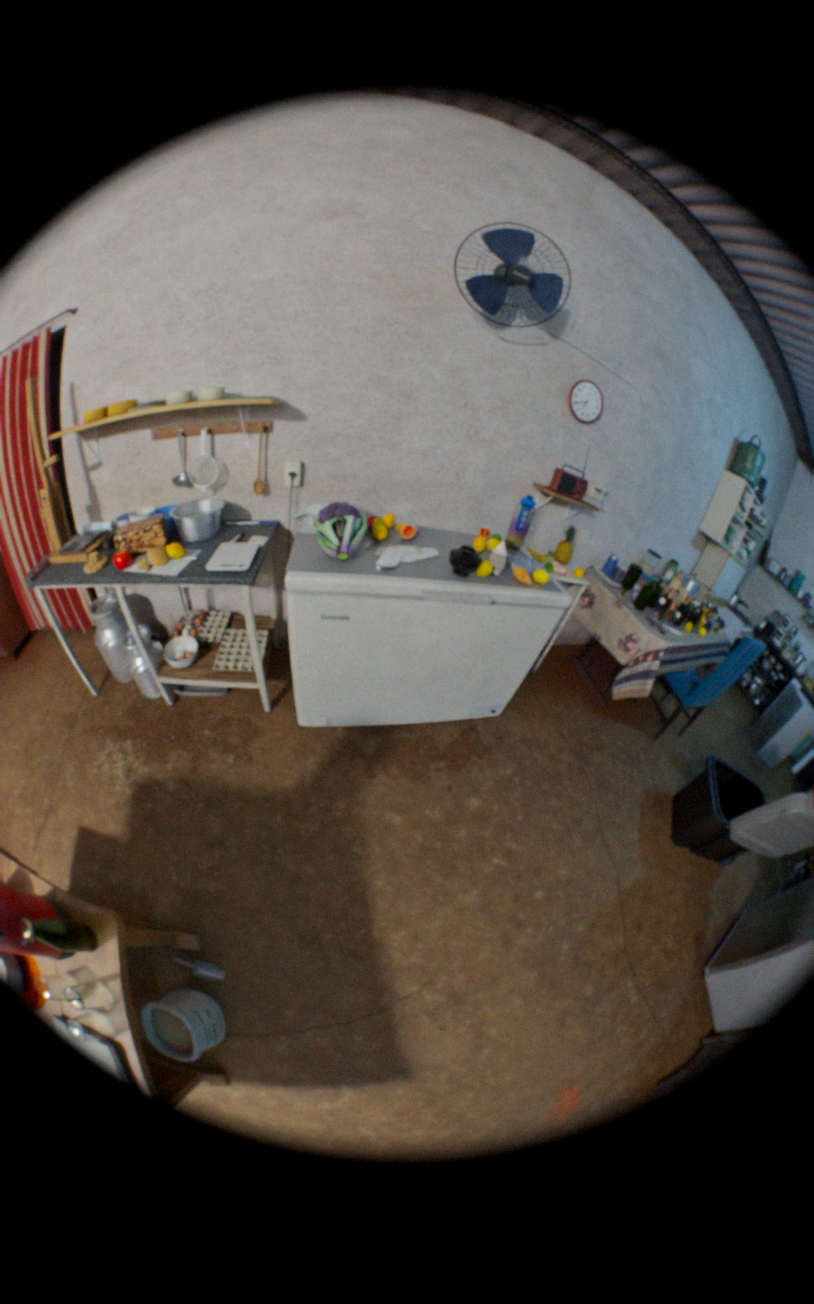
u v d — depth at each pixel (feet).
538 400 4.013
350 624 3.514
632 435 4.508
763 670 7.671
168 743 3.859
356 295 2.582
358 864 3.310
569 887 3.198
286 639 6.325
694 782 4.029
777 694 7.122
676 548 6.838
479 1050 1.057
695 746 5.836
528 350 3.403
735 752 5.704
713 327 2.273
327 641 3.611
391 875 3.261
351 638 3.654
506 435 4.400
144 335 1.971
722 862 2.860
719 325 2.152
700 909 2.225
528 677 6.996
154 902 1.919
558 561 5.675
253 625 3.709
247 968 1.723
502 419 4.205
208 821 3.179
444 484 4.844
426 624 3.741
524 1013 1.521
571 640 8.397
